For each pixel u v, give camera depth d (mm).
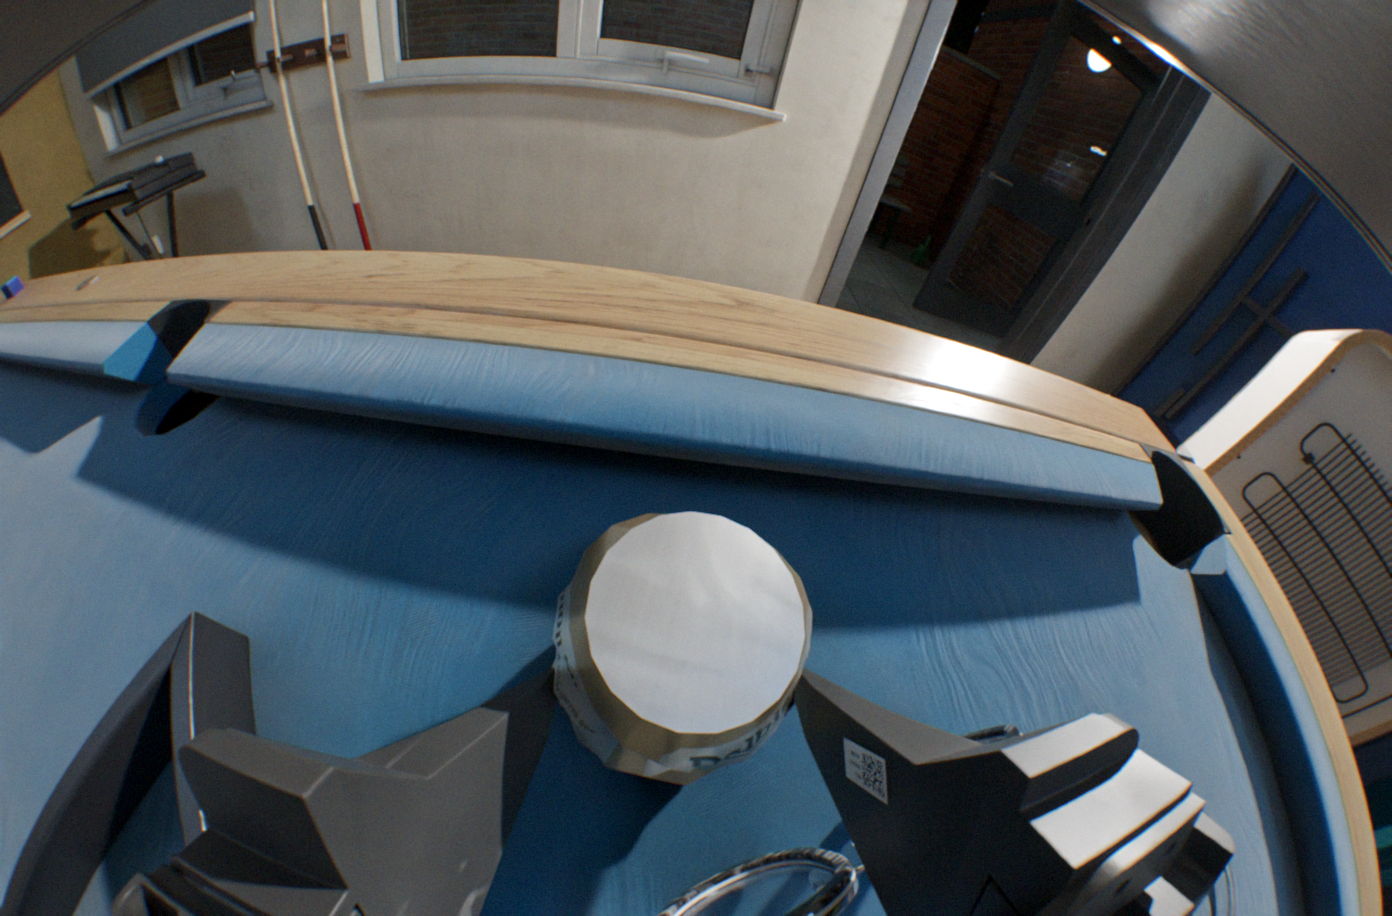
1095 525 240
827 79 791
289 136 707
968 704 141
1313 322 528
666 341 195
